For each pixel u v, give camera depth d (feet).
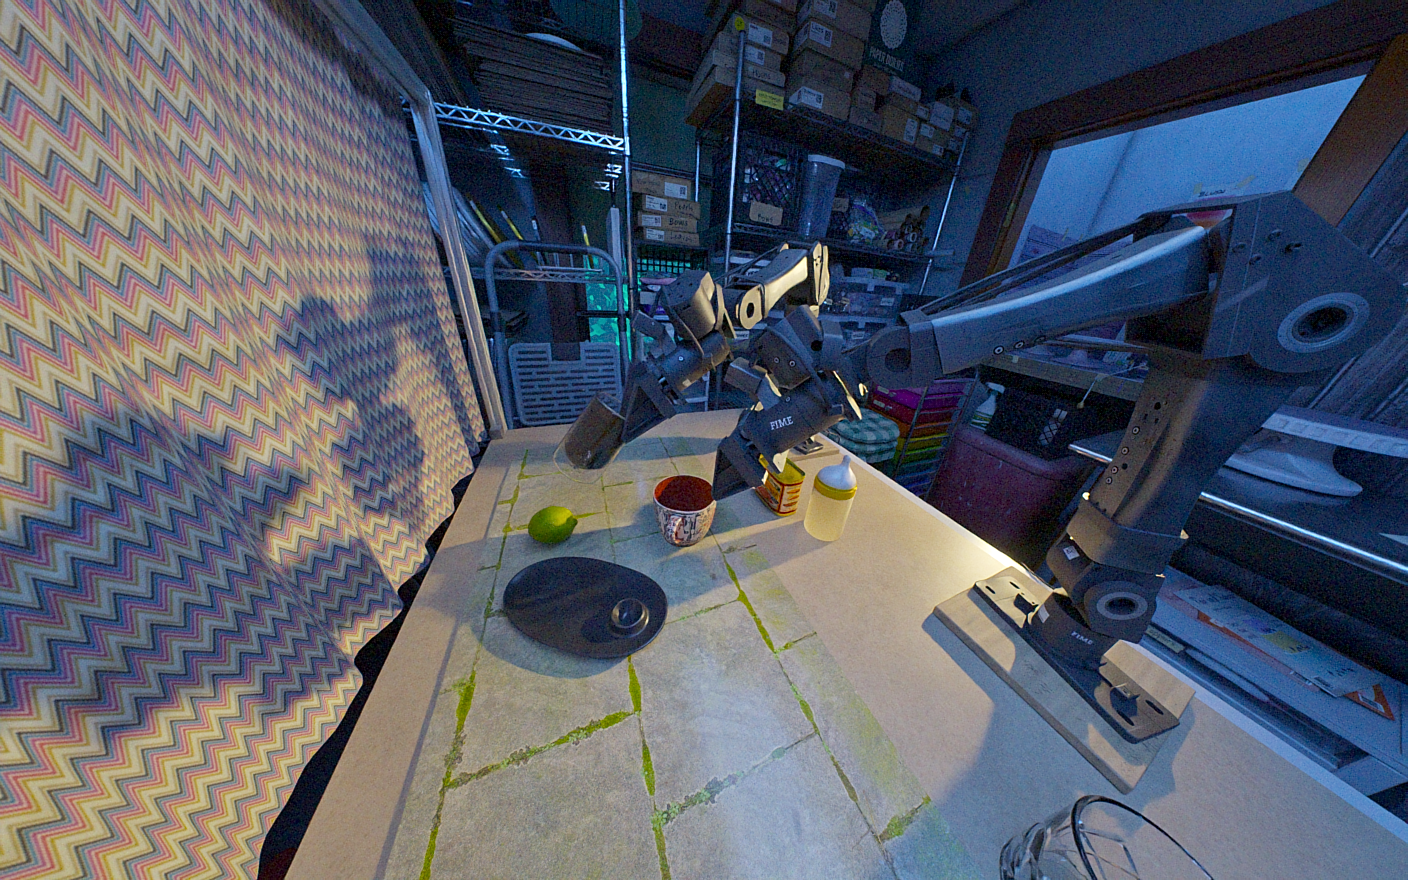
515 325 3.625
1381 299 0.550
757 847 0.737
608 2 2.741
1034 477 4.926
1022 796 0.842
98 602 0.489
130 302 0.572
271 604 0.746
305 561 0.897
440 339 1.929
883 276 5.415
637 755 0.881
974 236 4.999
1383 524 1.874
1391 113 2.135
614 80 4.058
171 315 0.622
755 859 0.720
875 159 4.799
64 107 0.484
